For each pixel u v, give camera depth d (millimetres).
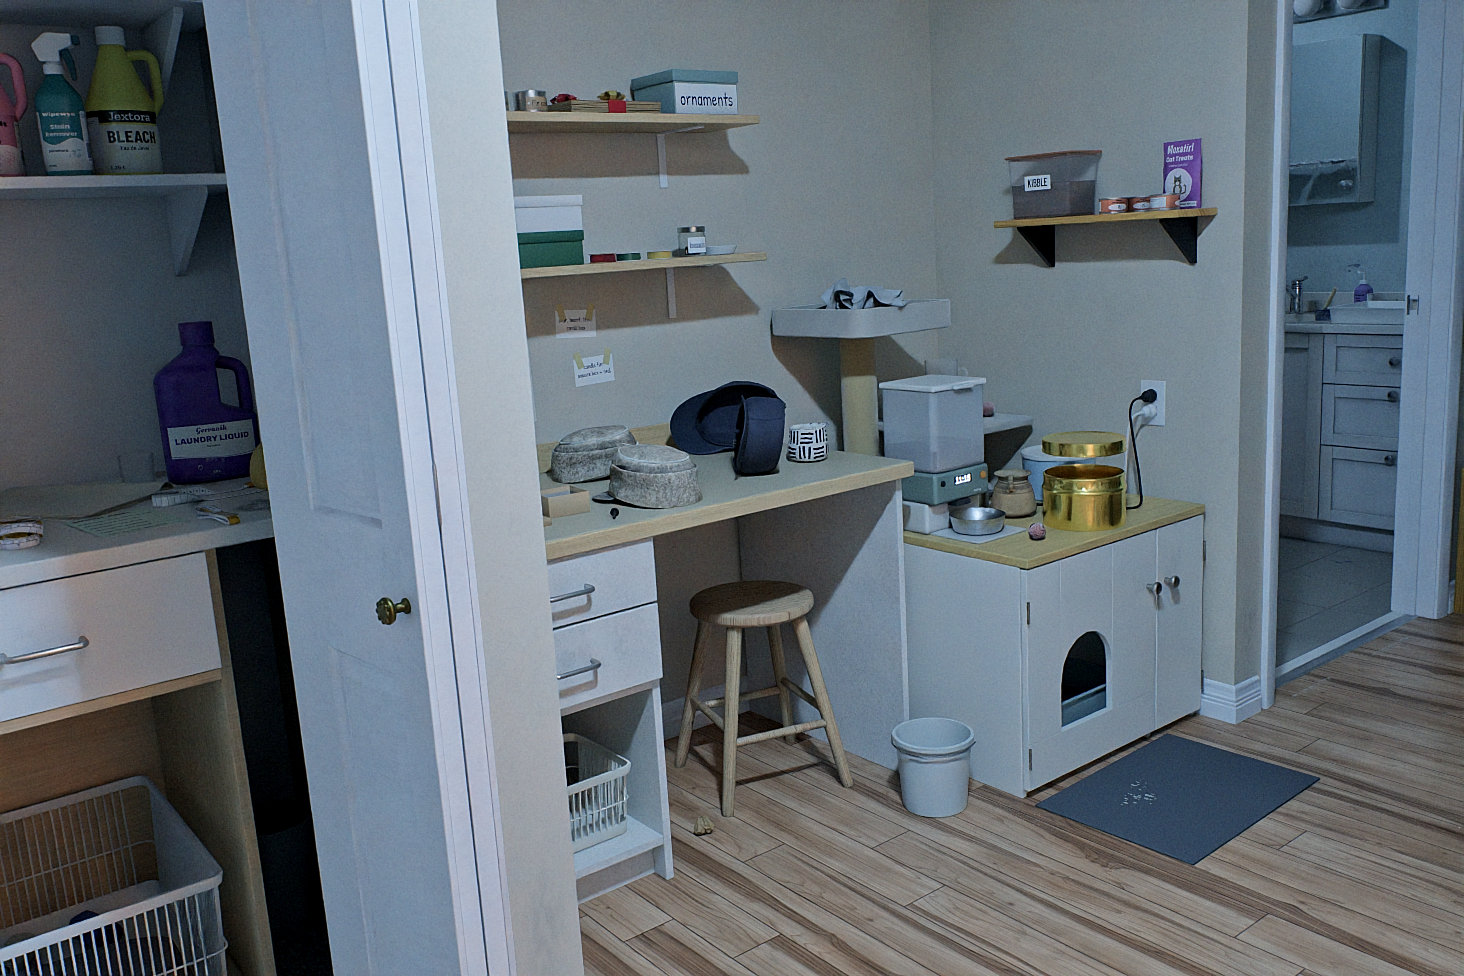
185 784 2233
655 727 2452
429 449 1360
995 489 3042
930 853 2558
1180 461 3121
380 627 1451
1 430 2229
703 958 2233
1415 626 3735
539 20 2783
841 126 3370
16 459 2249
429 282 1336
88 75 2248
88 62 2245
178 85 2342
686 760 3092
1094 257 3222
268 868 2351
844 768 2879
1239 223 2893
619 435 2788
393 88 1291
